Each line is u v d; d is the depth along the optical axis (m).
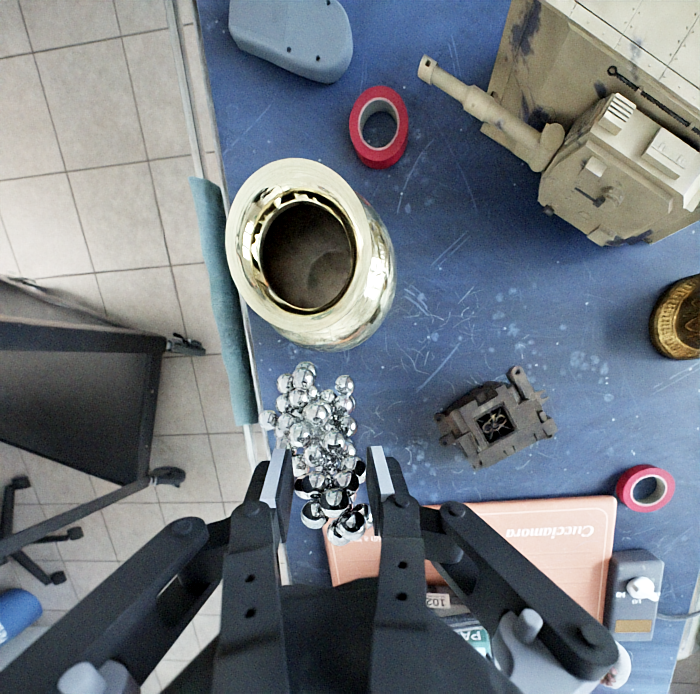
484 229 0.346
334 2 0.285
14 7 0.937
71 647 0.065
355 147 0.324
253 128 0.339
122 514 1.424
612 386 0.380
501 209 0.340
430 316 0.376
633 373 0.373
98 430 1.095
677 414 0.382
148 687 1.739
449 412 0.369
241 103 0.334
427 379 0.397
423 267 0.362
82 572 1.545
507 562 0.091
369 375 0.402
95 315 0.976
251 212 0.249
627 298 0.352
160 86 0.959
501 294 0.363
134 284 1.132
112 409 1.067
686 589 0.446
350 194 0.236
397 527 0.100
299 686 0.063
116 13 0.920
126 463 1.123
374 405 0.413
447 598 0.407
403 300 0.374
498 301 0.365
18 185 1.075
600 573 0.434
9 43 0.963
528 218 0.340
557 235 0.342
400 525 0.101
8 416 1.113
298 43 0.295
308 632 0.072
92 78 0.969
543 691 0.070
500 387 0.342
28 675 0.061
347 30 0.290
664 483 0.392
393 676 0.058
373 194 0.346
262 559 0.081
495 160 0.328
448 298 0.369
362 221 0.240
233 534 0.094
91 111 0.994
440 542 0.108
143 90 0.966
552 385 0.386
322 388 0.413
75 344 0.765
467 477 0.429
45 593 1.608
